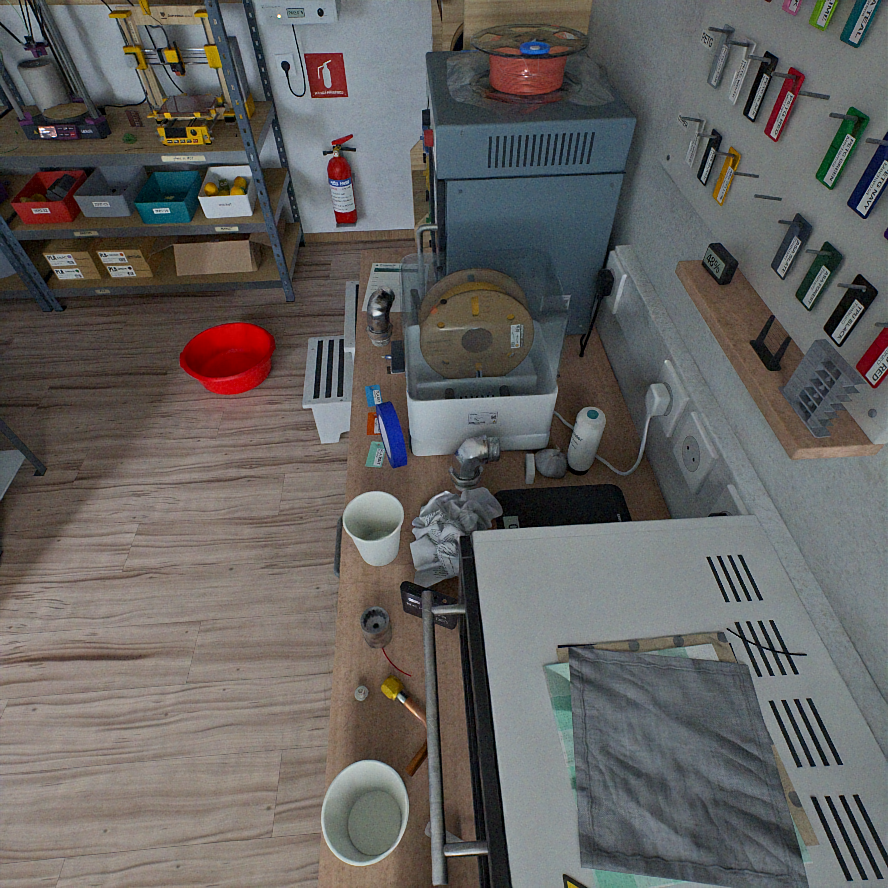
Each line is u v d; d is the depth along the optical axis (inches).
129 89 103.89
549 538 23.16
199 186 104.70
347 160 115.50
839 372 18.59
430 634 21.17
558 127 34.91
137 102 105.52
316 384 81.97
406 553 34.31
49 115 92.37
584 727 18.26
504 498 36.11
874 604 20.14
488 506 34.97
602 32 44.31
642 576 21.98
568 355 46.56
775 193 23.50
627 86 39.82
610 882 15.74
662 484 37.37
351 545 34.73
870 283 18.67
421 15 98.16
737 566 22.24
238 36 98.83
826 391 19.12
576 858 16.18
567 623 20.75
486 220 39.21
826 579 22.45
